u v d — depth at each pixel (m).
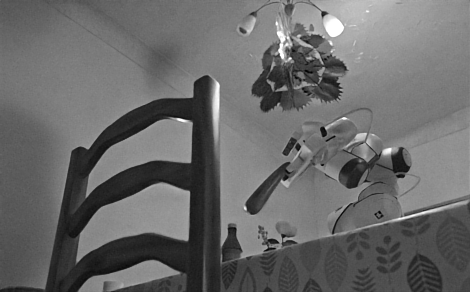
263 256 0.775
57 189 1.897
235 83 2.808
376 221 1.372
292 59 1.798
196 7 2.326
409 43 2.484
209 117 0.693
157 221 2.250
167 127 2.562
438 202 2.871
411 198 3.011
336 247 0.692
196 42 2.531
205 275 0.567
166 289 0.896
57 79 2.104
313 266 0.703
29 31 2.083
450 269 0.570
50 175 1.896
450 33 2.415
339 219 1.452
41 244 1.758
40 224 1.785
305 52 1.835
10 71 1.932
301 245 0.736
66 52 2.204
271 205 3.074
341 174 1.335
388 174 1.628
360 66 2.646
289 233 1.453
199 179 0.641
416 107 2.945
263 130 3.207
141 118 0.800
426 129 3.115
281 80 1.790
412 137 3.181
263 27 2.423
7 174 1.757
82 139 2.087
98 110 2.223
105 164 2.135
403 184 3.099
